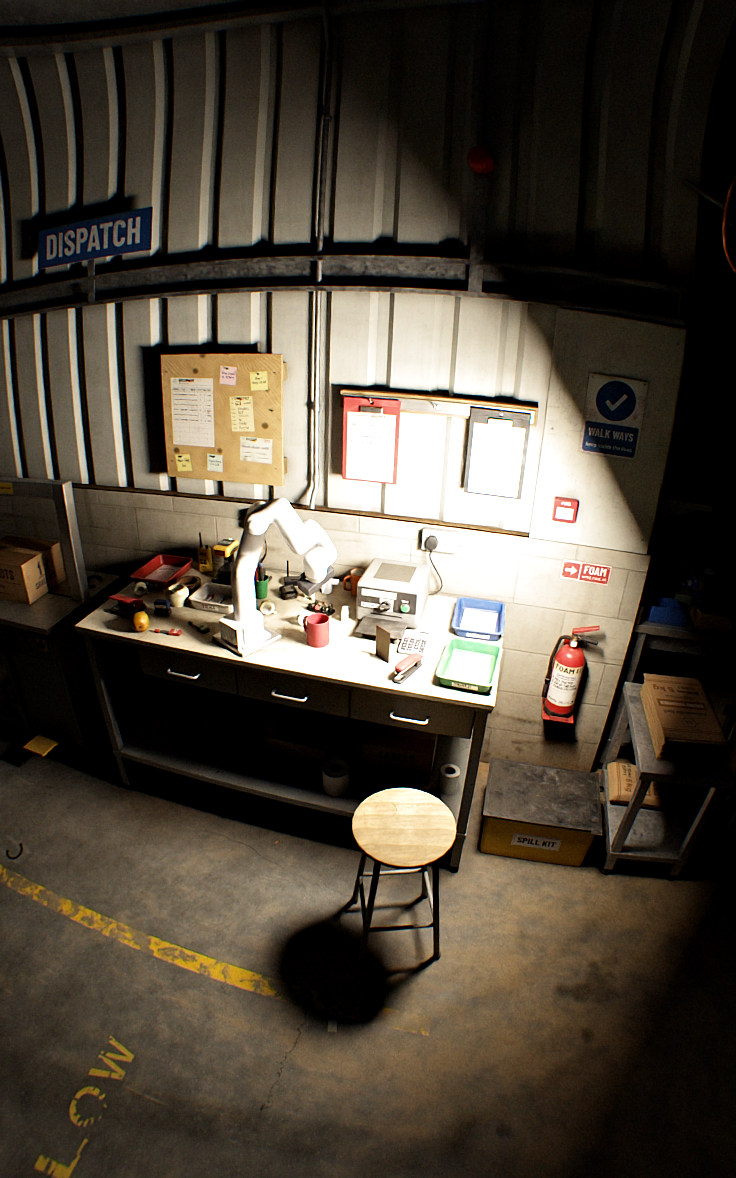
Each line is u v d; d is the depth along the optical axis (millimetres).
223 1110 1310
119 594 2343
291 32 1619
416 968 1840
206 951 1834
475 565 2395
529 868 2258
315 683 1959
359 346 2164
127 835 2276
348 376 2227
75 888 1984
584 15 1427
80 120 1924
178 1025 1548
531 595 2395
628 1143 1254
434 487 2380
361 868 1950
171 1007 1606
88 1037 1444
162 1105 1299
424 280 1994
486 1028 1620
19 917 1800
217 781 2312
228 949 1854
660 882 2156
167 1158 1190
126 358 2389
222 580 2467
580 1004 1683
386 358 2190
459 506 2362
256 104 1773
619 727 2478
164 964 1757
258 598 2363
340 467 2404
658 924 1966
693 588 2669
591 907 2069
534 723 2670
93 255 2133
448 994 1745
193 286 2178
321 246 1984
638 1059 1466
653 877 2184
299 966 1822
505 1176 1193
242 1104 1334
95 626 2102
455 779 2273
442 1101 1382
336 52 1648
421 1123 1317
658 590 2715
